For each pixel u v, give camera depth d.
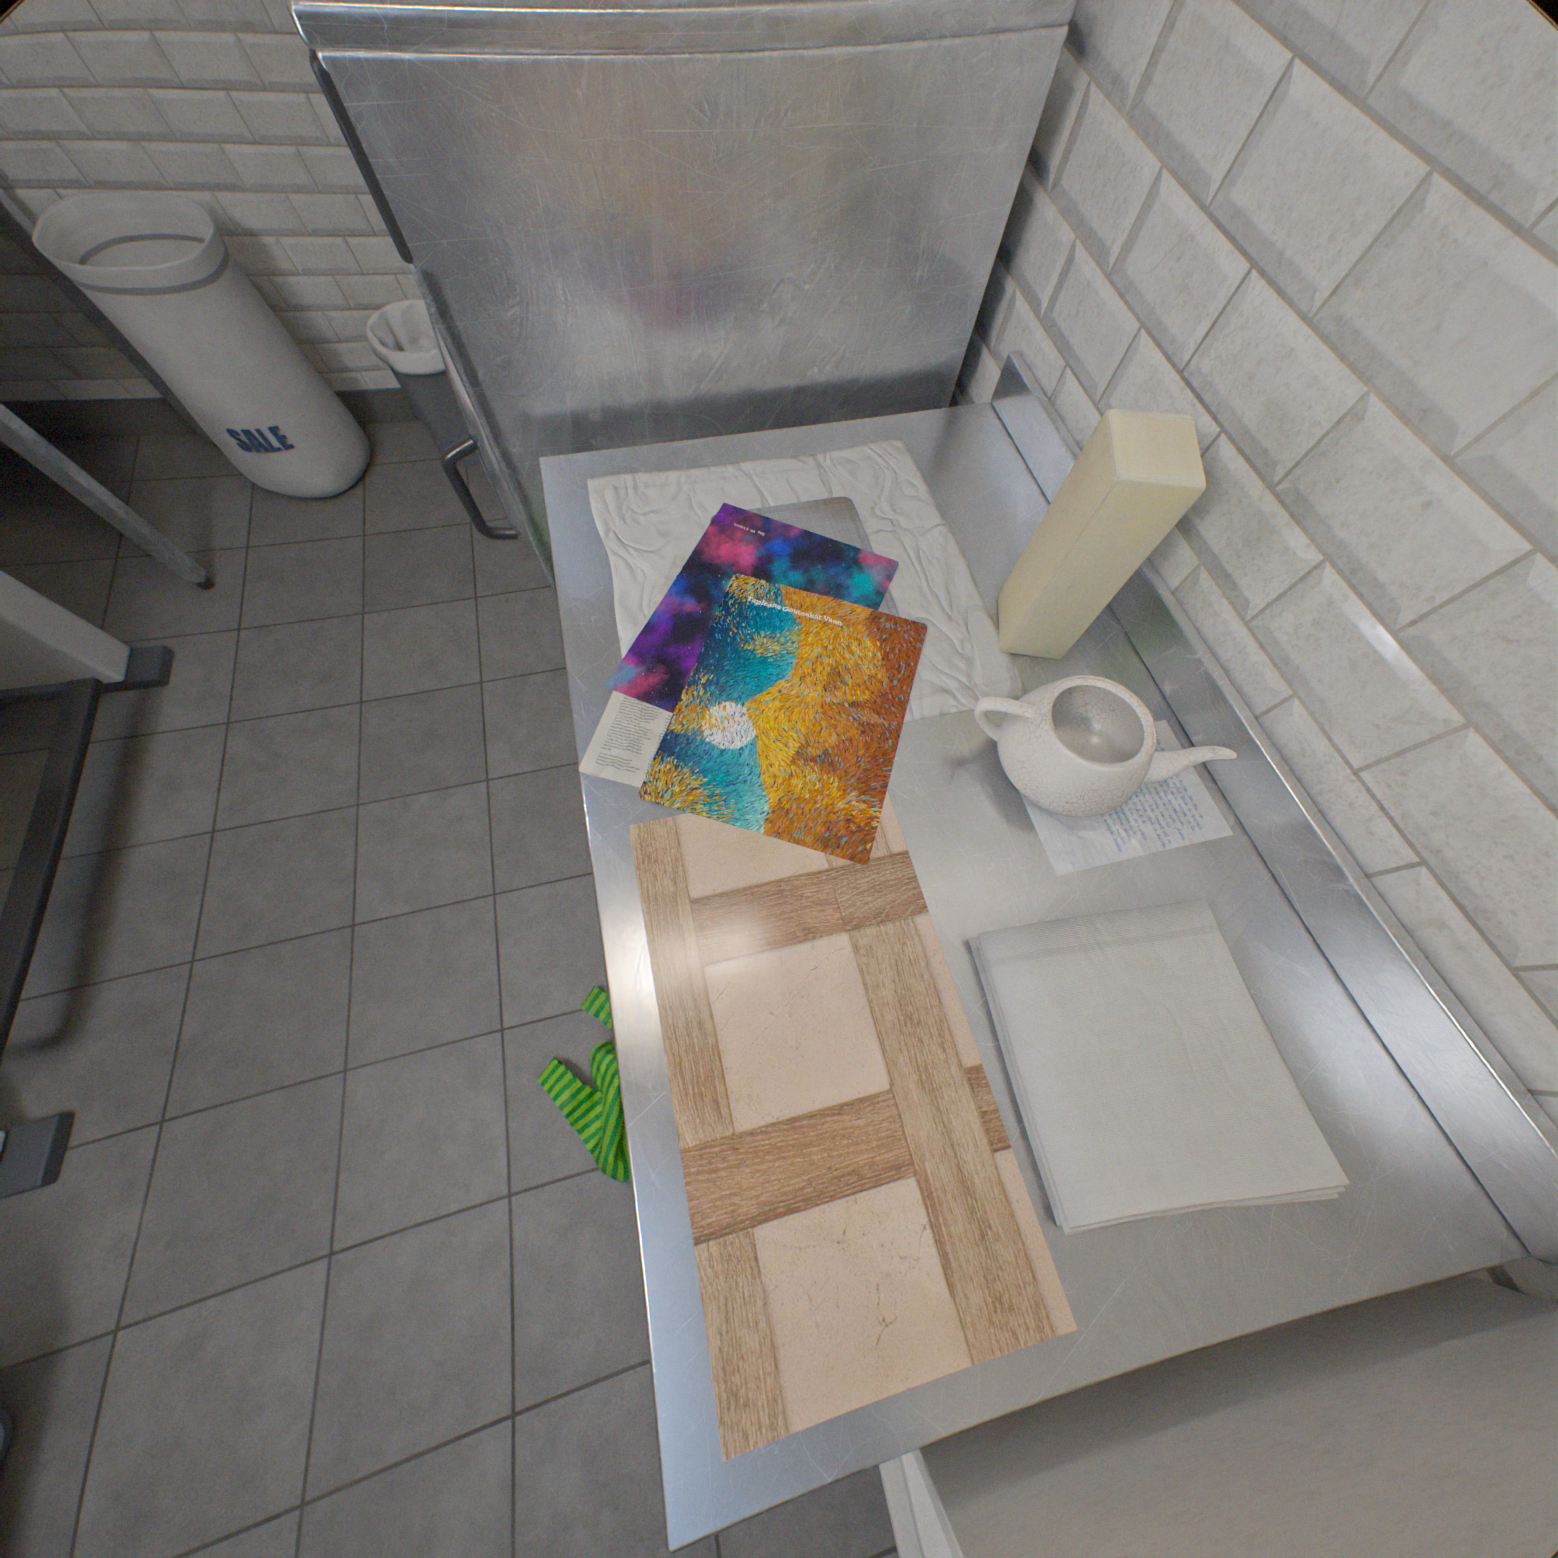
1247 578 0.522
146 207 1.465
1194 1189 0.422
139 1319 1.073
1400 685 0.435
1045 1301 0.406
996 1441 0.416
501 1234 1.124
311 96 1.410
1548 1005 0.405
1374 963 0.474
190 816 1.423
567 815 1.461
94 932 1.314
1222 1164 0.429
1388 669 0.440
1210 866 0.538
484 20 0.469
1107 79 0.577
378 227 1.598
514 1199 1.145
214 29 1.319
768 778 0.551
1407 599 0.423
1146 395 0.584
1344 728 0.474
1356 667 0.458
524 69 0.491
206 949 1.306
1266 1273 0.421
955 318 0.727
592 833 0.526
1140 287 0.572
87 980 1.277
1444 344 0.388
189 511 1.793
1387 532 0.426
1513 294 0.360
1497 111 0.356
